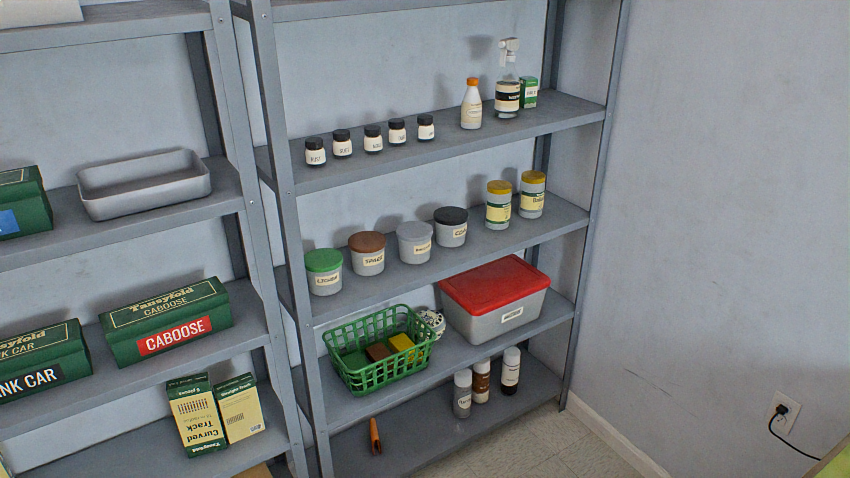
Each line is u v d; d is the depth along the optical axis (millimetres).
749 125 1368
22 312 1290
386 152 1371
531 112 1640
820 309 1342
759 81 1318
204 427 1449
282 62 1378
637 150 1674
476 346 1866
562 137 1923
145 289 1430
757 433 1585
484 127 1527
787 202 1341
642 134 1643
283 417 1605
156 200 1104
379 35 1486
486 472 2046
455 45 1628
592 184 1866
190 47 1235
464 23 1613
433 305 2044
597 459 2090
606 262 1910
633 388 1964
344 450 1965
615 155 1750
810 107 1239
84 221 1072
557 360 2294
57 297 1319
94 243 1036
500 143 1487
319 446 1597
